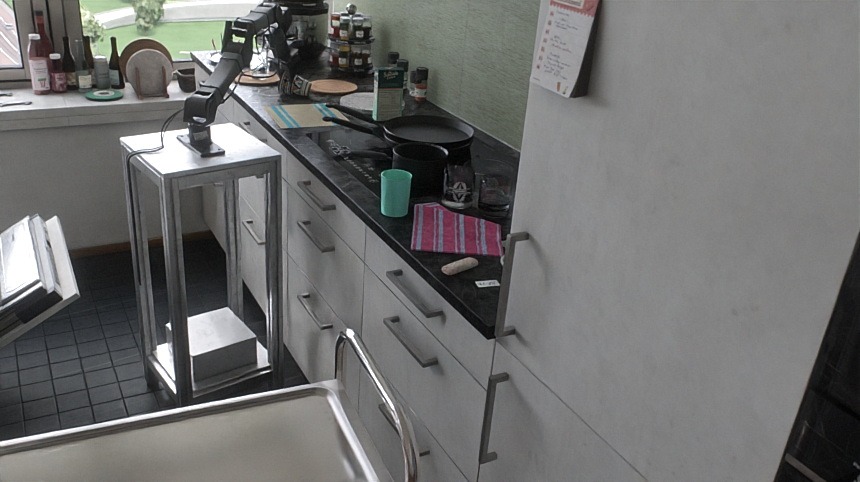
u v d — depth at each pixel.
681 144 1.002
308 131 2.439
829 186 0.828
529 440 1.429
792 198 0.870
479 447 1.603
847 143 0.804
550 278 1.297
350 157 2.250
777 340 0.916
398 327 1.873
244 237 3.046
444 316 1.654
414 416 1.868
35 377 2.661
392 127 2.448
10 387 2.602
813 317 0.869
